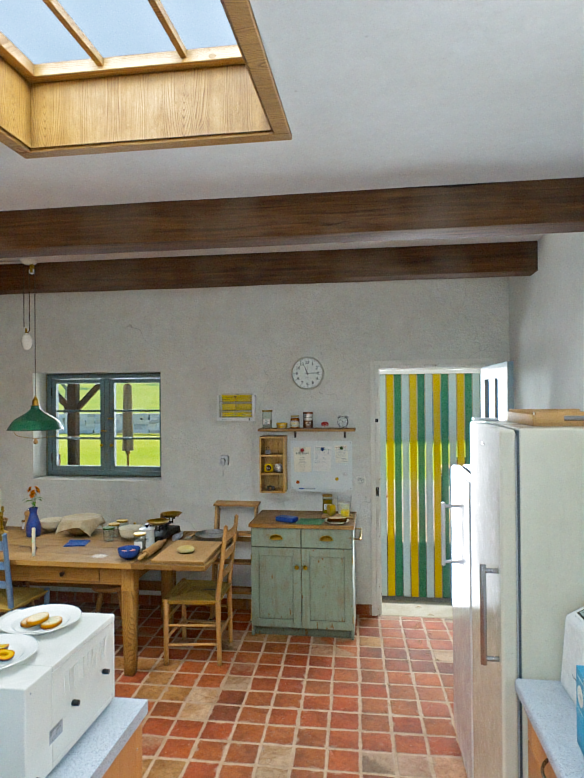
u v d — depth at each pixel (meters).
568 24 1.558
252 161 2.453
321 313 4.782
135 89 2.210
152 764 2.826
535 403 3.844
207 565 3.620
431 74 1.797
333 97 1.931
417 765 2.799
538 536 1.873
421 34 1.596
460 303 4.624
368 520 4.719
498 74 1.799
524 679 1.852
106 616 1.717
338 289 4.763
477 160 2.464
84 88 2.240
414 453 4.986
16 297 5.174
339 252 3.952
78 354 5.087
